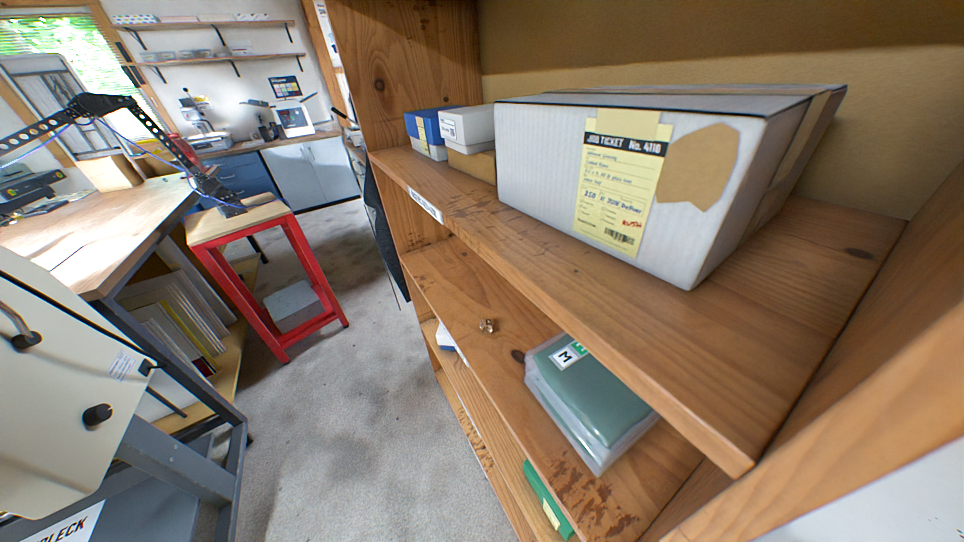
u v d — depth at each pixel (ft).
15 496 1.606
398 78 2.323
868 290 0.651
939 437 0.239
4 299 1.774
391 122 2.448
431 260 2.964
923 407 0.242
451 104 2.653
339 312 5.512
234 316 5.569
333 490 3.438
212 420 3.940
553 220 1.020
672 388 0.503
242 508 3.342
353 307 6.273
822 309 0.623
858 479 0.299
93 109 2.930
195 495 2.847
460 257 2.969
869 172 0.941
